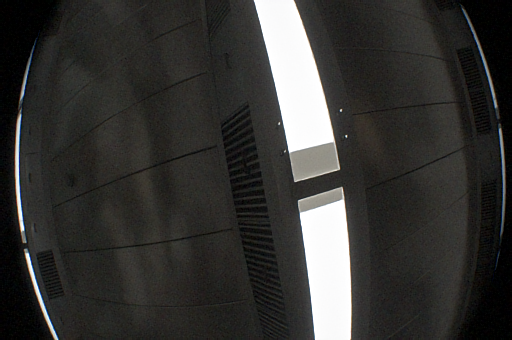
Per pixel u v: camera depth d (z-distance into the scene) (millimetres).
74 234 909
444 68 910
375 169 909
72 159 910
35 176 787
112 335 910
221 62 800
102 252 910
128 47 910
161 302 909
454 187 909
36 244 714
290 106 634
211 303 909
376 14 910
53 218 910
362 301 638
